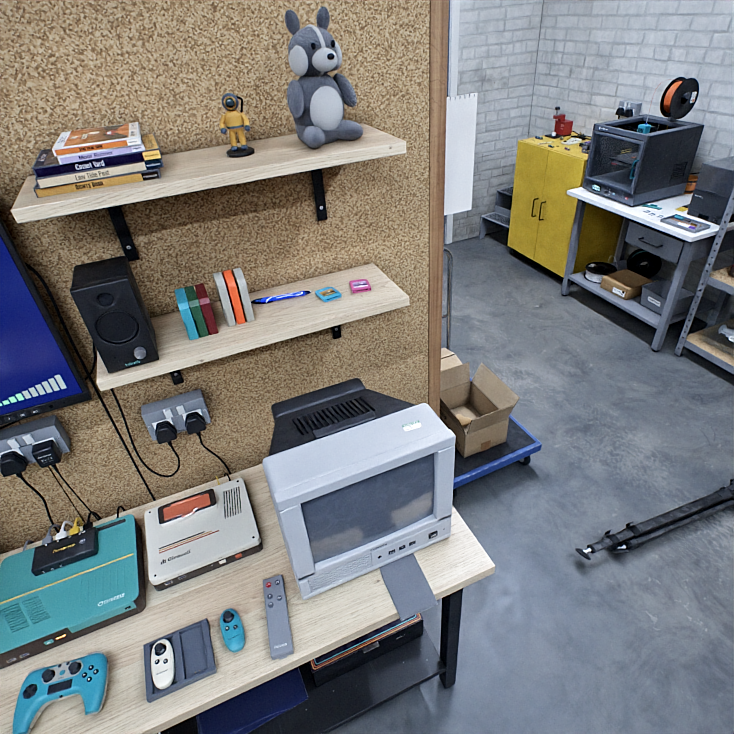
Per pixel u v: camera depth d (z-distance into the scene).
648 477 2.252
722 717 1.514
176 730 1.432
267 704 1.463
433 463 1.041
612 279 3.235
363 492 0.991
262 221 1.120
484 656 1.695
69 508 1.315
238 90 0.968
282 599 1.090
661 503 2.138
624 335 3.151
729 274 2.624
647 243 2.772
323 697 1.475
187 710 0.946
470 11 3.506
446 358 2.502
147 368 0.970
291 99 0.886
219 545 1.175
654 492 2.185
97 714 0.950
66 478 1.265
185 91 0.934
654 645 1.689
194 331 1.033
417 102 1.118
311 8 0.945
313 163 0.890
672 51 2.920
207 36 0.904
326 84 0.903
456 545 1.189
